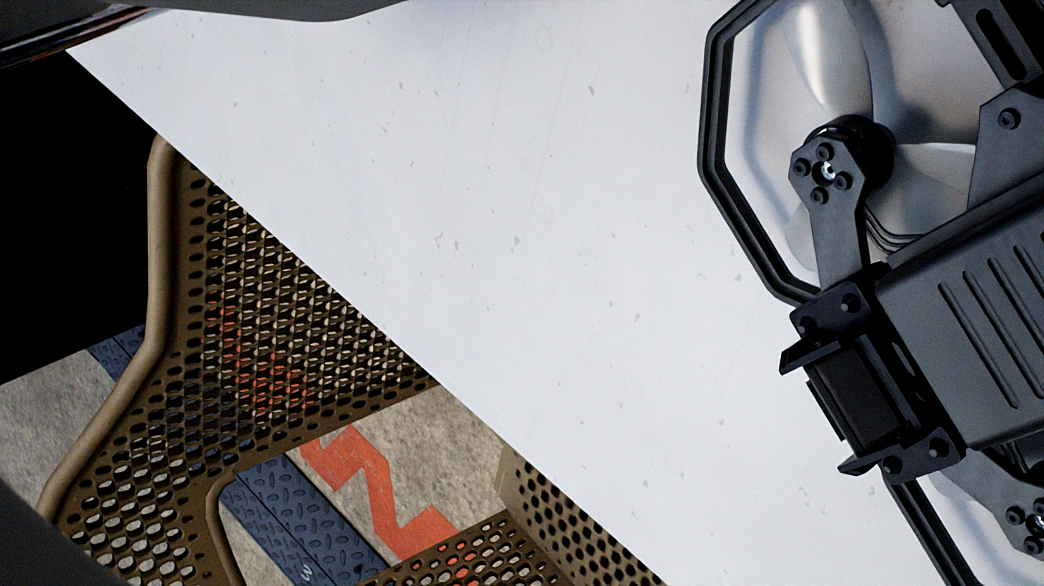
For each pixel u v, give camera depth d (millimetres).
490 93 348
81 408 2704
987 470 246
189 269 736
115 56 486
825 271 256
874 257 281
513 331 379
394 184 393
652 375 344
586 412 369
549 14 322
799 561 331
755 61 284
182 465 841
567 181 339
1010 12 222
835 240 251
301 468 2115
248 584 2437
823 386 238
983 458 246
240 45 424
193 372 800
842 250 251
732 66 289
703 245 314
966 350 217
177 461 2457
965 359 218
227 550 863
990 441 221
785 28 258
